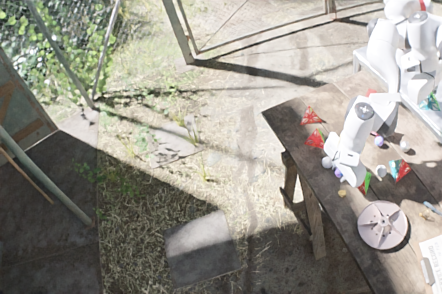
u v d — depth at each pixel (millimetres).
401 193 1015
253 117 2588
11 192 2798
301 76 2765
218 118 2681
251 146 2403
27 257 2232
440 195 955
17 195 2743
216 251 1931
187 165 2442
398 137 1164
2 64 2462
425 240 875
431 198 961
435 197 958
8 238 2415
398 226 925
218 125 2629
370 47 986
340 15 3299
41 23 2432
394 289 818
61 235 2299
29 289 2028
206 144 2529
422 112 1189
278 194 2087
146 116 2944
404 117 1216
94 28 2872
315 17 3228
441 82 1261
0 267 2222
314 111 1368
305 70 2805
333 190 1106
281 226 1937
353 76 1448
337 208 1058
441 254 822
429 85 844
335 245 1759
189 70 3241
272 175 2194
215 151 2461
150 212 2250
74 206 2119
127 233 2181
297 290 1652
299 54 2975
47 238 2312
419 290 784
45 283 2039
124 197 2397
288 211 1990
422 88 839
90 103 3210
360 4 3196
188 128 2684
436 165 1033
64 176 2721
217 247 1947
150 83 3279
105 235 2213
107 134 2934
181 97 2987
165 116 2872
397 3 1003
